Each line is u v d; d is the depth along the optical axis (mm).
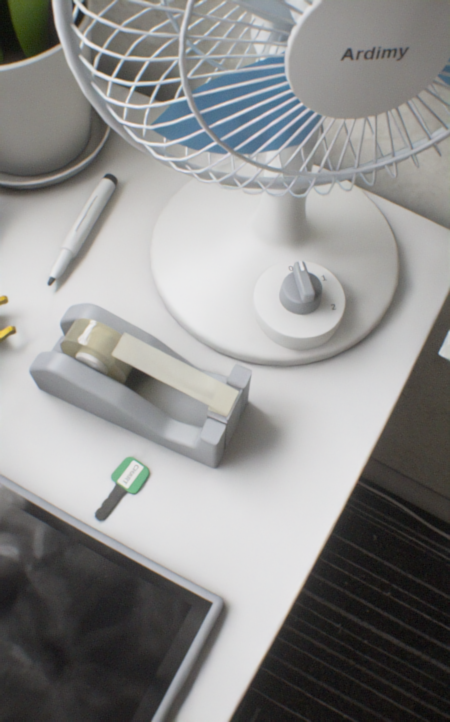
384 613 1071
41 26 445
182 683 369
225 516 428
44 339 485
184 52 245
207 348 487
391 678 1021
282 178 387
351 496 1168
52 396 463
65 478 435
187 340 490
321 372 482
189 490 436
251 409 465
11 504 413
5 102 458
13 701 356
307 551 419
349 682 1016
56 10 252
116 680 365
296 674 1020
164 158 317
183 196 534
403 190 573
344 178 393
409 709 998
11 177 555
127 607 386
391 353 492
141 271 518
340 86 271
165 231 516
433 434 917
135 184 561
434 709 999
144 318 497
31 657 369
